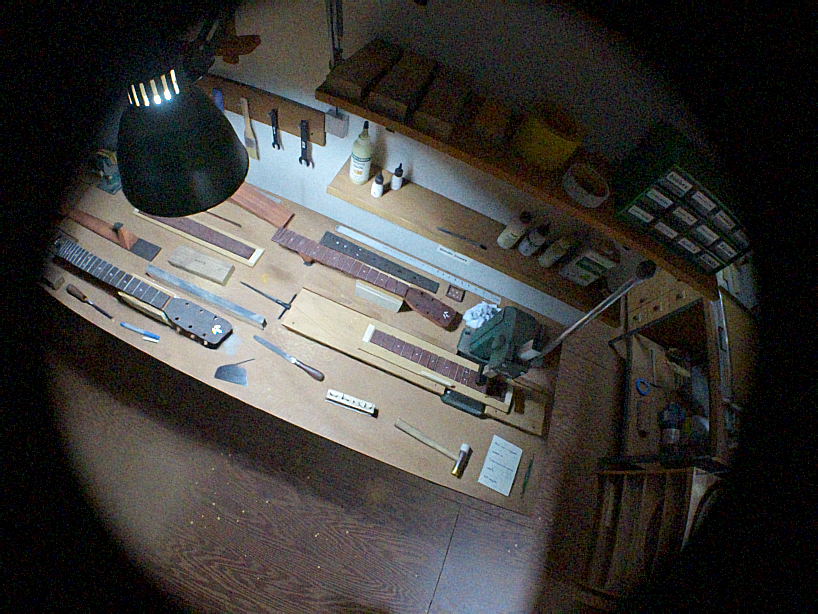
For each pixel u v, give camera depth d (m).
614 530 1.700
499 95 0.626
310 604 1.367
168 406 1.570
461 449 0.921
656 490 1.555
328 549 1.487
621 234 0.561
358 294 1.048
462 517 1.680
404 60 0.576
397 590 1.473
